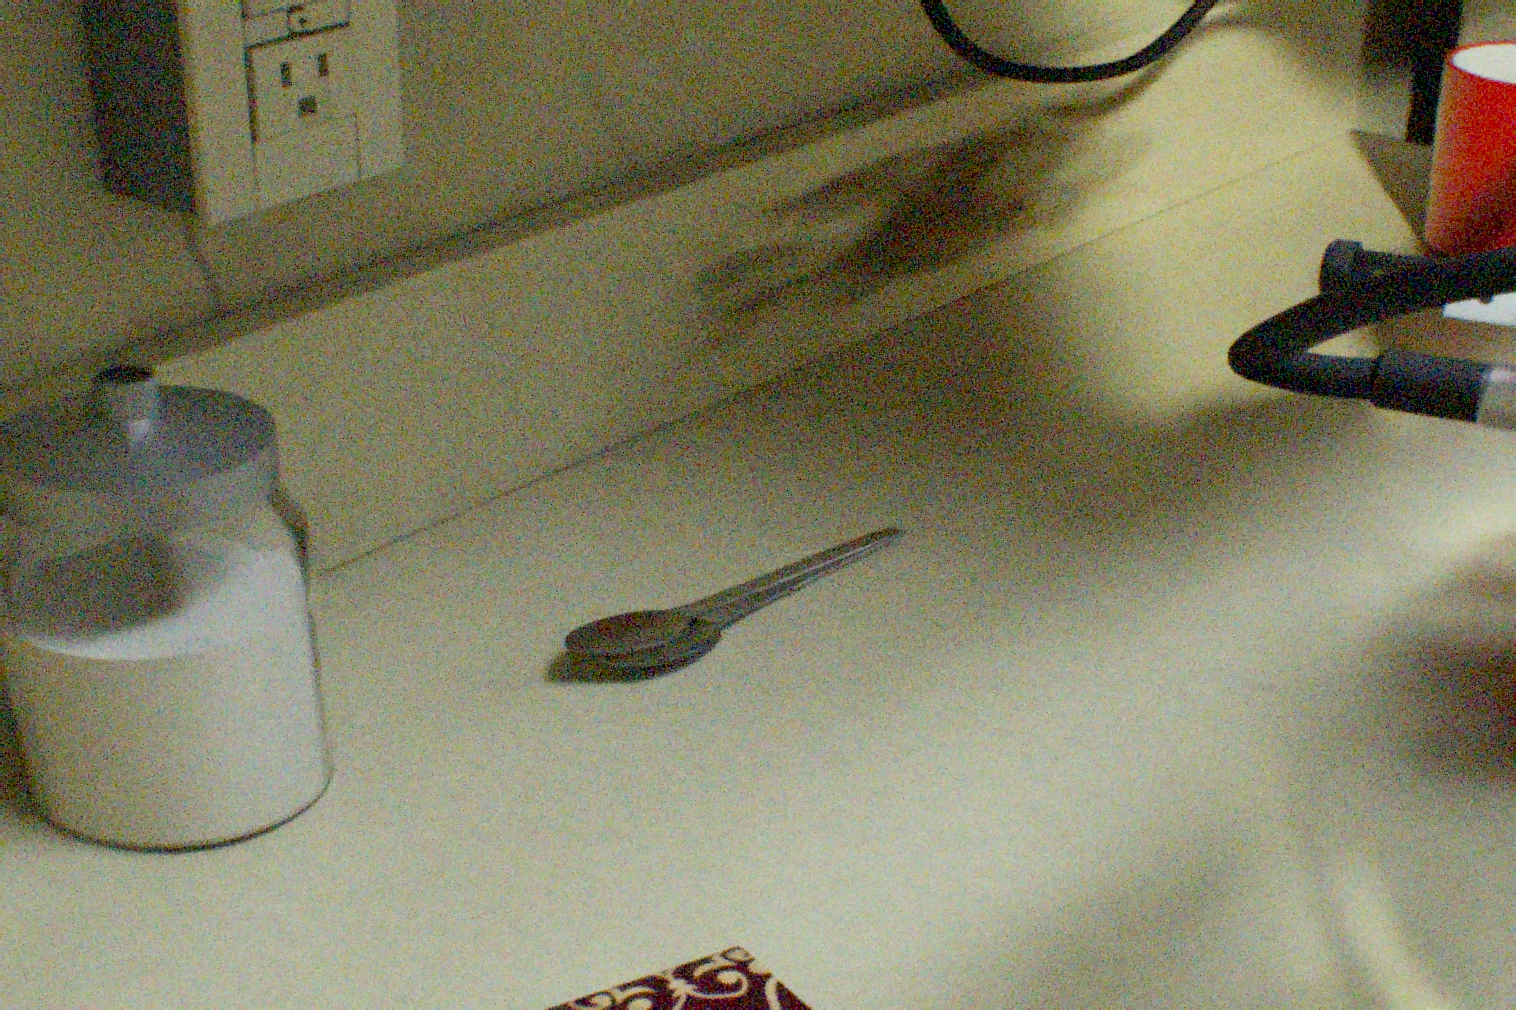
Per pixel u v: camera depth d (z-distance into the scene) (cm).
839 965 59.6
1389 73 129.0
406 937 60.5
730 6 87.0
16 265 67.8
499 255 79.4
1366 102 128.1
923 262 97.9
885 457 86.7
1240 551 80.1
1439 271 32.4
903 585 77.9
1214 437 88.4
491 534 81.0
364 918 61.2
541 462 84.5
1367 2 124.4
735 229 88.1
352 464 77.6
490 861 63.6
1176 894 62.4
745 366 91.4
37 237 68.0
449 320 78.7
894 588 77.7
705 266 87.6
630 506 83.0
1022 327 98.1
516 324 81.1
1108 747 69.0
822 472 85.5
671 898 62.2
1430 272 32.5
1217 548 80.3
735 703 71.1
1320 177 116.2
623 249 83.9
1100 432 88.8
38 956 59.4
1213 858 63.9
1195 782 67.3
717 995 58.2
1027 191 101.9
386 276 76.9
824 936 60.7
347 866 63.3
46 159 67.3
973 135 97.5
